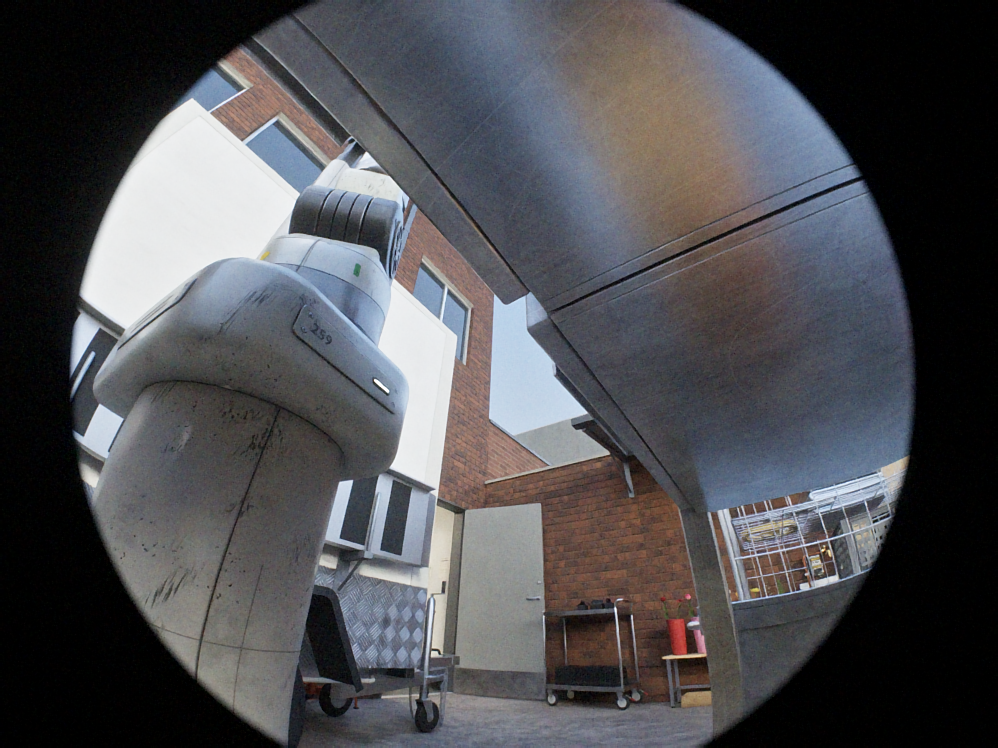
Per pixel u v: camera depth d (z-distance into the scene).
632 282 0.179
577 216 0.152
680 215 0.149
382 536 1.490
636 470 4.255
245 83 3.986
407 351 2.234
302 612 0.225
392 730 1.924
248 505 0.203
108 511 0.165
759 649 0.425
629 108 0.117
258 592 0.190
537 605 3.886
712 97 0.111
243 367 0.209
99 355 0.855
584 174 0.138
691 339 0.209
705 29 0.093
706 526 0.459
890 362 0.215
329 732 1.666
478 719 2.420
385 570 1.593
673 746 1.477
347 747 1.452
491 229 0.159
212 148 1.493
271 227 1.675
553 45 0.103
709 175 0.134
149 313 0.242
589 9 0.094
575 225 0.156
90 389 0.811
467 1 0.094
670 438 0.305
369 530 1.449
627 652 3.313
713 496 0.421
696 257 0.165
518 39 0.102
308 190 0.395
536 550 4.244
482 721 2.359
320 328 0.252
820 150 0.118
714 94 0.110
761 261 0.164
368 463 0.312
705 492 0.409
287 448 0.236
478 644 3.850
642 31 0.097
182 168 1.341
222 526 0.188
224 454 0.206
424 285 6.114
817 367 0.224
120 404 0.252
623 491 4.225
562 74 0.110
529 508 4.573
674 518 3.737
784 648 0.405
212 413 0.214
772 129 0.116
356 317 0.320
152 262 1.165
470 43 0.104
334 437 0.275
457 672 3.741
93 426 0.796
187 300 0.210
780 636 0.417
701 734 1.597
